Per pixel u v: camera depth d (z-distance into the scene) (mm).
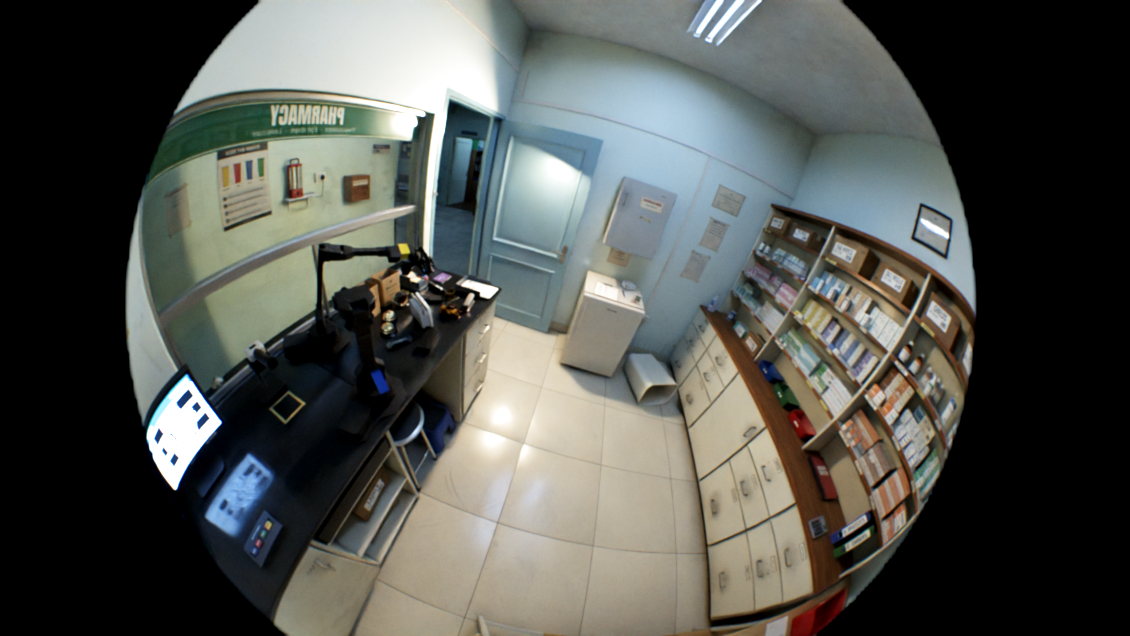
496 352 2480
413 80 889
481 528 1154
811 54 572
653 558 1118
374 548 807
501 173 2193
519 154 2082
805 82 862
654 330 2809
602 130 1961
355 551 612
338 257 747
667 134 1859
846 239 1025
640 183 1895
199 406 280
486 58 1303
